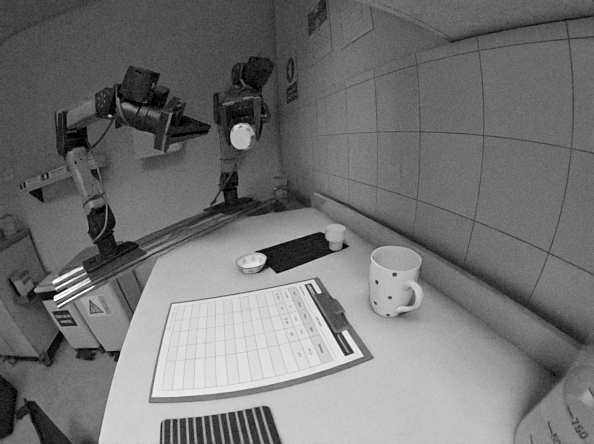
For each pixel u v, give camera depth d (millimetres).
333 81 669
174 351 276
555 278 177
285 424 187
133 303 1155
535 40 121
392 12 205
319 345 296
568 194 152
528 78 158
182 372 242
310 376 248
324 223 771
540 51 123
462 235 351
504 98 208
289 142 1230
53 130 788
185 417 182
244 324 341
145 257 551
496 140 246
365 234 621
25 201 807
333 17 543
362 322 337
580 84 93
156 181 1216
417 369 236
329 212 823
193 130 412
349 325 331
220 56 1081
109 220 463
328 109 739
